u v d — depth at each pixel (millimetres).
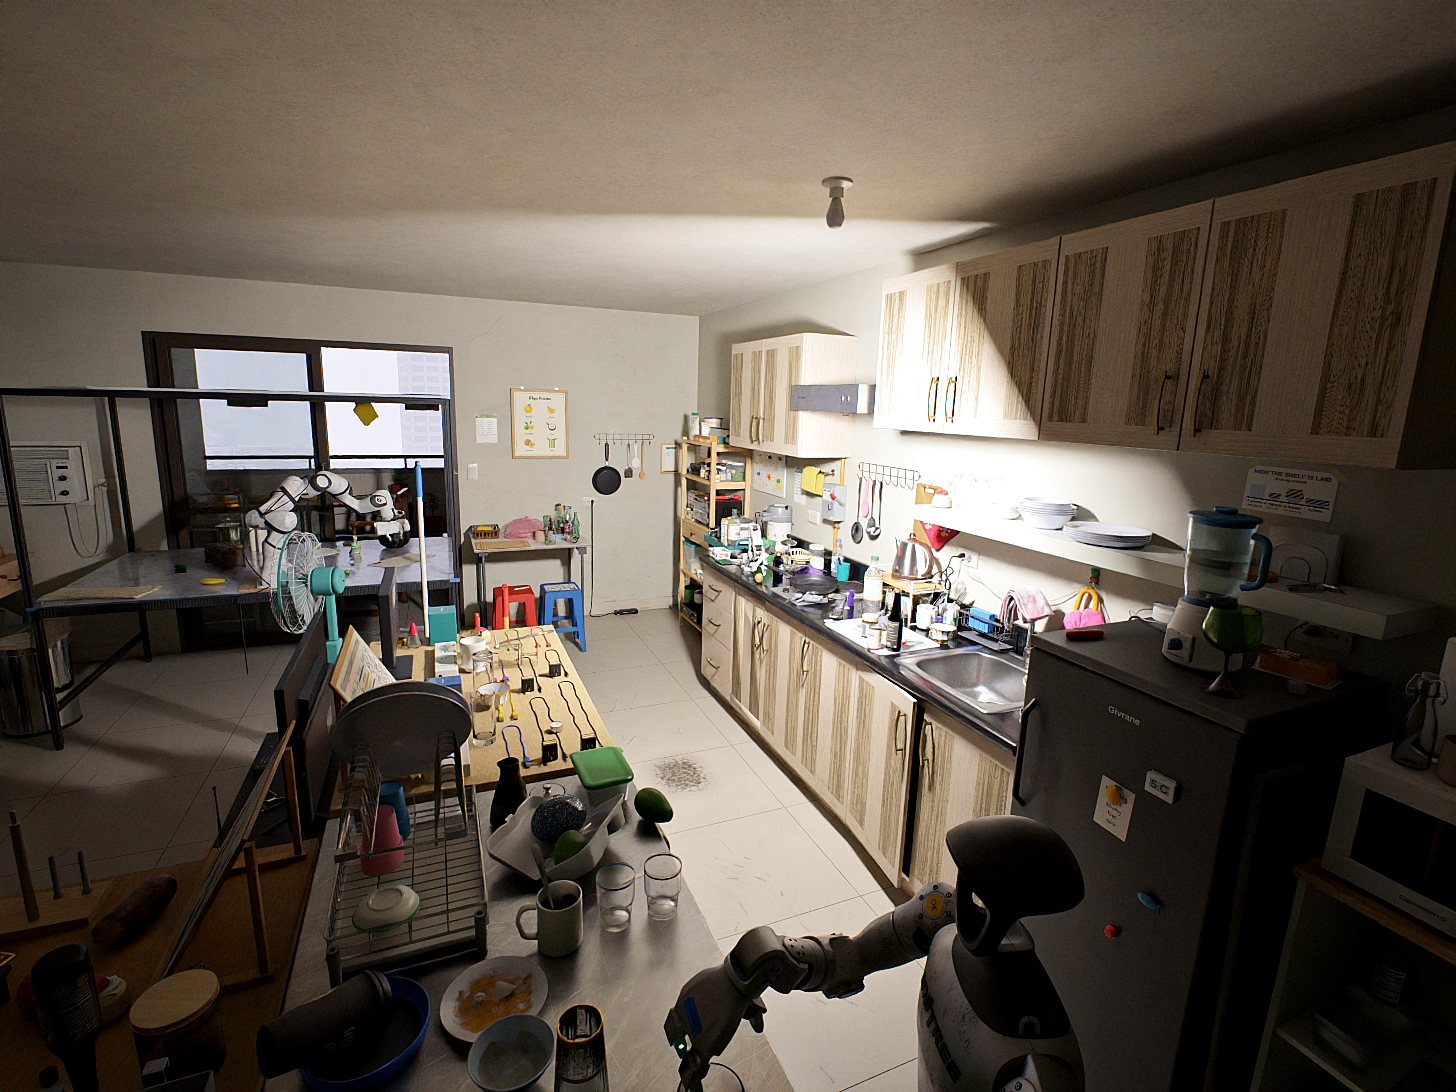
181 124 1779
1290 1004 1465
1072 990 1717
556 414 5238
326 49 1370
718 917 2366
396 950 1165
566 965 1170
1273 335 1491
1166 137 1673
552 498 5352
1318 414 1421
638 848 1486
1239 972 1495
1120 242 1813
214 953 1213
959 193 2174
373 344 4665
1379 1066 1368
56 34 1324
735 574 3656
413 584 3768
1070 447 2364
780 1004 2026
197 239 3171
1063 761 1715
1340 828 1336
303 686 2078
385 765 1349
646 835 1532
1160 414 1737
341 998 975
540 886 1359
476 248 3221
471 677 2359
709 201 2354
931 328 2519
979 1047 708
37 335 3963
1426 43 1204
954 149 1807
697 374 5639
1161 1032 1499
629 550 5686
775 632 3263
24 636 3483
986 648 2628
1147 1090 1535
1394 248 1291
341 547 4553
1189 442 1673
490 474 5134
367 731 1283
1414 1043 1421
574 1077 877
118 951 1207
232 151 1977
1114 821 1587
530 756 1853
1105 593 2265
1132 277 1788
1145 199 2070
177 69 1468
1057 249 1997
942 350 2471
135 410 4214
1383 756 1329
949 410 2453
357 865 1373
